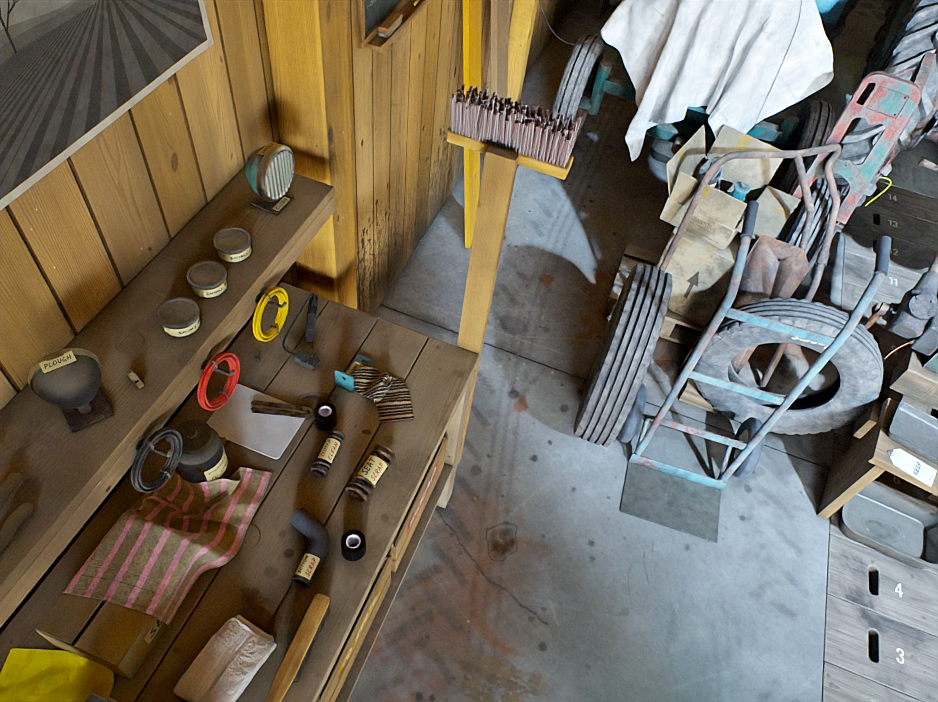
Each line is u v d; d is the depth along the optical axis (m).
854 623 2.539
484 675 2.289
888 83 2.718
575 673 2.324
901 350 3.400
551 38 4.866
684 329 3.327
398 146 2.711
